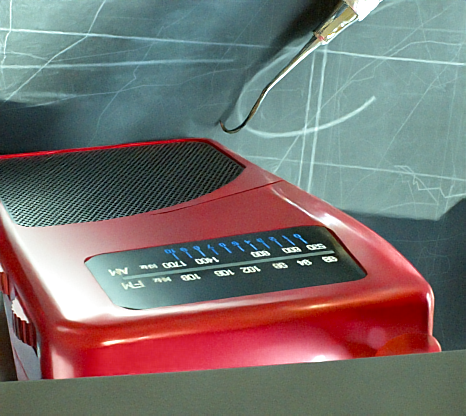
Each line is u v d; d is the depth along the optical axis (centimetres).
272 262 19.4
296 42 28.5
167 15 27.2
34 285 18.5
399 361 11.5
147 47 27.2
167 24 27.2
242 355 17.4
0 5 25.7
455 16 29.8
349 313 17.9
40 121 26.8
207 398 11.2
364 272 19.1
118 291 18.1
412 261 31.5
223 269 19.1
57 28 26.3
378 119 29.9
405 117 30.2
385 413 10.7
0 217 21.9
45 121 26.9
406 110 30.1
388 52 29.5
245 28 27.9
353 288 18.2
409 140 30.4
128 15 26.8
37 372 18.0
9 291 20.2
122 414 11.0
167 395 11.3
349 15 28.0
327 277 18.7
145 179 24.5
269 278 18.6
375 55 29.3
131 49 27.1
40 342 17.4
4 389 11.6
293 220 21.6
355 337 18.1
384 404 10.8
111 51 26.9
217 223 21.4
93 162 25.9
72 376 16.7
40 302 17.8
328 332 17.8
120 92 27.3
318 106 29.2
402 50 29.6
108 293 18.0
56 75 26.6
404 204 30.9
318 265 19.2
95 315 17.1
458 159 31.1
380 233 30.9
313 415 10.8
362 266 19.2
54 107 26.8
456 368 11.3
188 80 27.8
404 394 11.0
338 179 30.0
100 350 16.6
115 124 27.5
